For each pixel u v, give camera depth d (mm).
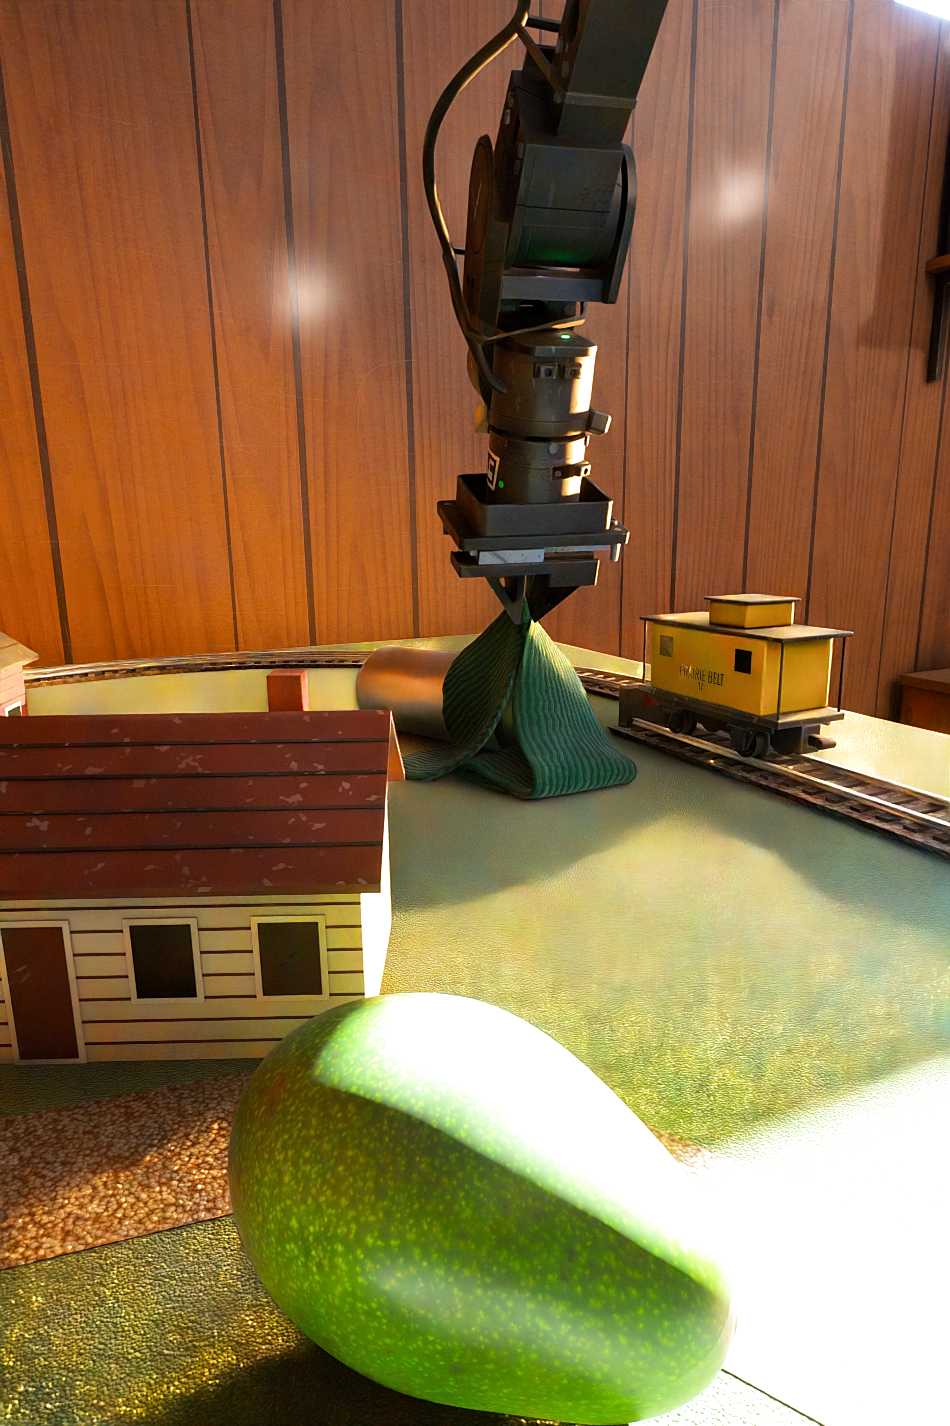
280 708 296
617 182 421
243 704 786
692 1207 150
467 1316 135
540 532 506
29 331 966
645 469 1351
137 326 1010
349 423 1139
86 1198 212
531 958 325
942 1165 219
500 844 439
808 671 530
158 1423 159
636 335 1297
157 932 255
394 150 1095
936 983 304
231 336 1056
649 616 615
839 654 1616
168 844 253
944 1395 162
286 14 1013
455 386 1191
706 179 1295
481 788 531
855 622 1617
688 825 463
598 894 380
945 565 1693
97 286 985
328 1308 142
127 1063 265
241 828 257
